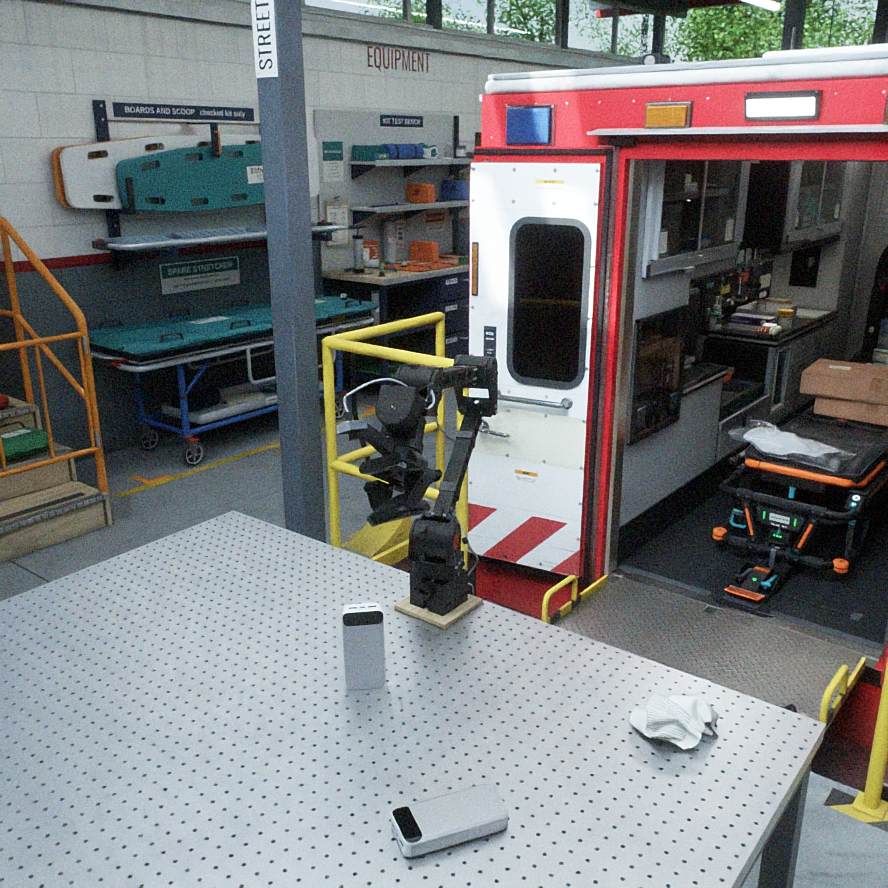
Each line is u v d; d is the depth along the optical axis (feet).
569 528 12.384
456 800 4.014
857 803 8.254
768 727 4.671
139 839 3.919
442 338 12.982
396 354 10.466
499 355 12.153
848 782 10.161
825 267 19.182
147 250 15.707
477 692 4.962
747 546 12.903
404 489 4.629
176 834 3.946
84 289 16.622
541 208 11.287
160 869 3.757
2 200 15.161
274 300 10.947
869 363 16.818
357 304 19.380
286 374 11.153
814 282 19.363
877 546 13.587
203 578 6.269
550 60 26.603
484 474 12.803
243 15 17.974
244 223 19.187
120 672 5.154
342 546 13.560
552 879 3.704
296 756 4.444
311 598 5.991
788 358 17.342
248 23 18.102
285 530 7.050
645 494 13.215
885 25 27.686
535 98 11.368
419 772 4.331
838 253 18.952
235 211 18.942
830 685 9.204
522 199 11.374
